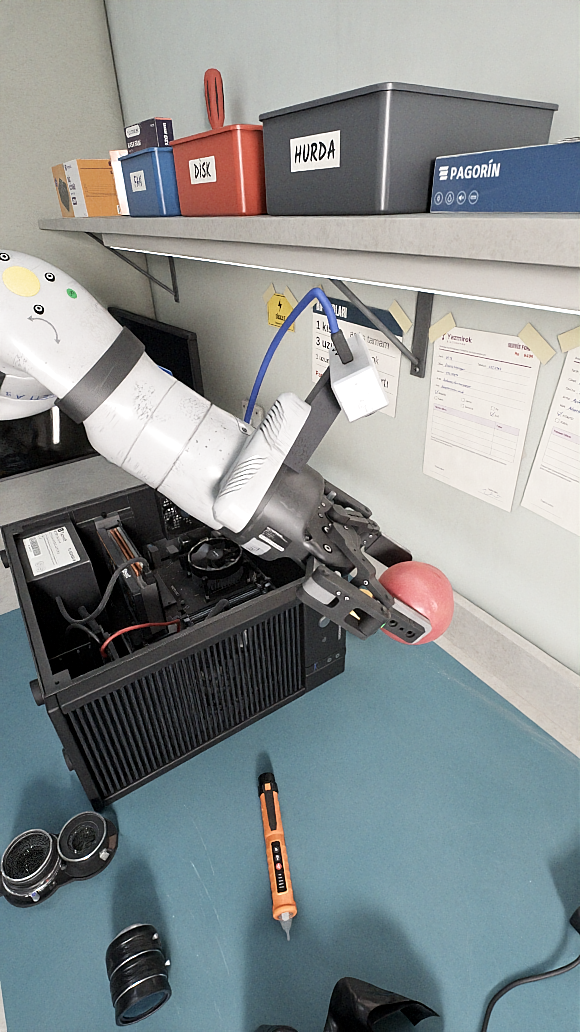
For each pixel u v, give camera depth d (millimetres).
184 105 952
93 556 845
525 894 486
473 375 605
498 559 668
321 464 960
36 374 271
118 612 814
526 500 600
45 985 440
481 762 603
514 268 280
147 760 581
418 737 635
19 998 433
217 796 580
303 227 382
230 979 440
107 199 1021
